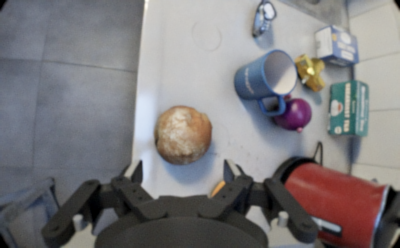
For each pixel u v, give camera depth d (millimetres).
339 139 522
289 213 102
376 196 256
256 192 138
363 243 249
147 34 333
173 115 297
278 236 95
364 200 269
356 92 437
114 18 1149
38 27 987
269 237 94
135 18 1196
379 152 472
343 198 295
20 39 950
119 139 1152
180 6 356
